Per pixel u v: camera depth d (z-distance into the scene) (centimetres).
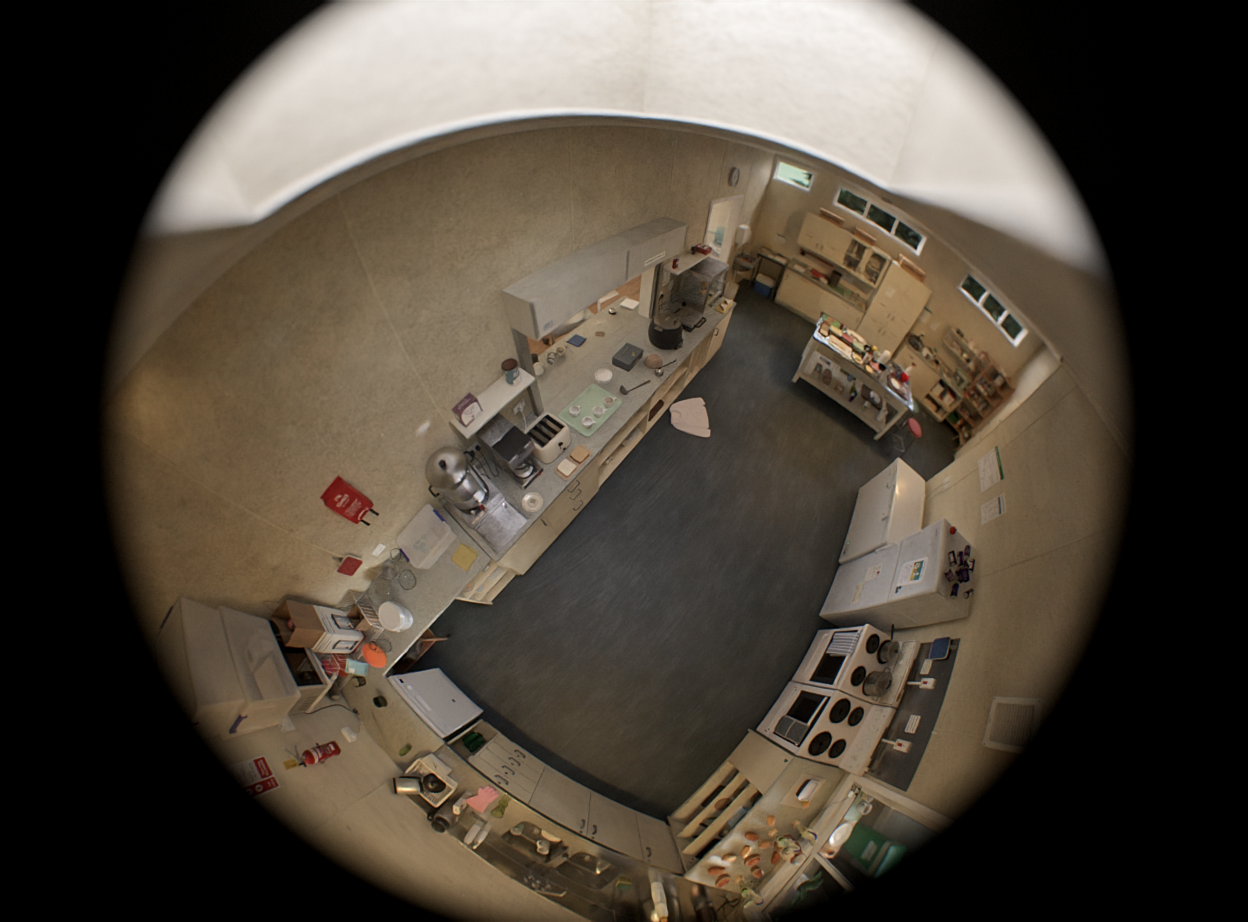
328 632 100.2
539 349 421.7
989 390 270.8
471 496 173.9
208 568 38.4
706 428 357.0
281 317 57.3
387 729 95.1
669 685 205.3
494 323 162.5
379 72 12.7
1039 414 75.0
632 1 21.4
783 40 21.2
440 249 106.2
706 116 53.2
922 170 16.4
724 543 282.7
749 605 246.6
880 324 389.7
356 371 102.0
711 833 72.9
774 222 441.5
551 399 258.9
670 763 154.1
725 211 441.2
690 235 288.6
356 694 104.5
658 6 23.8
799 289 472.9
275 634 67.8
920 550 140.0
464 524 196.4
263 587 71.2
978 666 51.2
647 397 263.0
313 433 91.7
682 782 138.8
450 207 95.5
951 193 9.5
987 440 141.8
